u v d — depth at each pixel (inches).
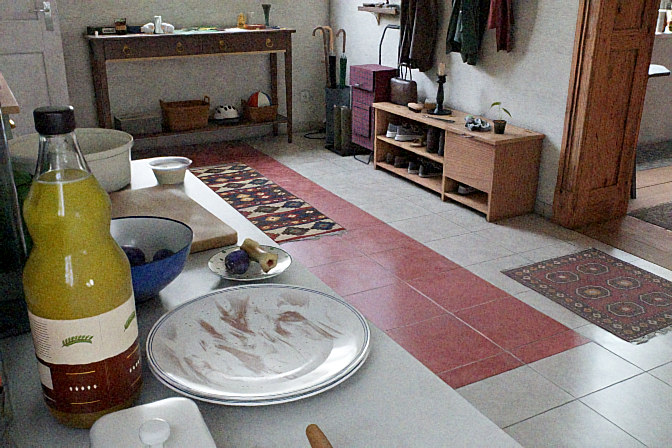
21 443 22.85
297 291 31.47
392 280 116.93
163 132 191.25
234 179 173.15
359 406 24.81
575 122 134.50
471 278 117.72
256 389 24.48
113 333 22.51
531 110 145.62
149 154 197.49
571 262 123.66
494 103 141.45
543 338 98.50
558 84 137.73
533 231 139.09
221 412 24.47
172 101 201.60
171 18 193.87
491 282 116.18
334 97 203.27
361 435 23.26
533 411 82.08
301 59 217.44
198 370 26.00
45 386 23.00
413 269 121.24
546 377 88.98
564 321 103.24
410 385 26.07
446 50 156.18
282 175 177.19
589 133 133.93
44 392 23.25
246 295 31.31
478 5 150.58
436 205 154.53
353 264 123.31
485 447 22.68
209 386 24.50
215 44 188.90
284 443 22.86
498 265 122.92
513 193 144.82
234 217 43.90
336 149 201.69
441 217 146.95
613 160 140.66
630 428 79.05
